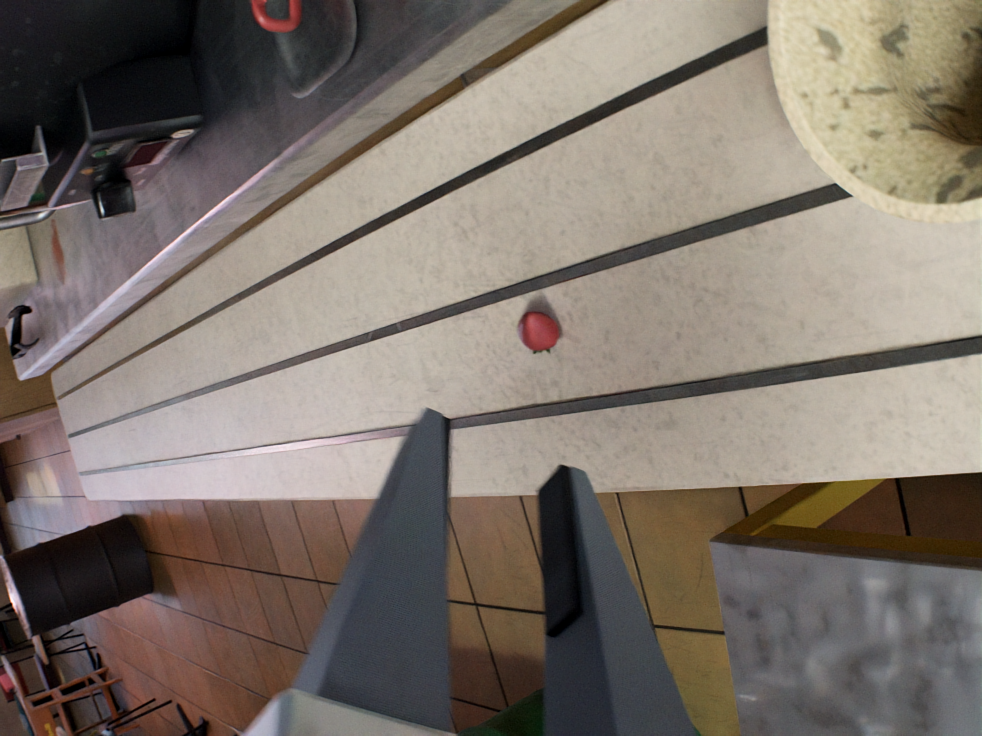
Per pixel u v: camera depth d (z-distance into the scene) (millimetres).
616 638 143
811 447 440
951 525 1284
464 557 2334
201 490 1152
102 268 1049
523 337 547
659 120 461
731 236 446
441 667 121
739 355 461
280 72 602
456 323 637
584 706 137
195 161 759
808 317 423
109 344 1326
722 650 1716
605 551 159
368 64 532
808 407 436
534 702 1920
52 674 10537
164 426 1207
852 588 585
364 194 686
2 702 10120
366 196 684
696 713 1815
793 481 454
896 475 407
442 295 642
